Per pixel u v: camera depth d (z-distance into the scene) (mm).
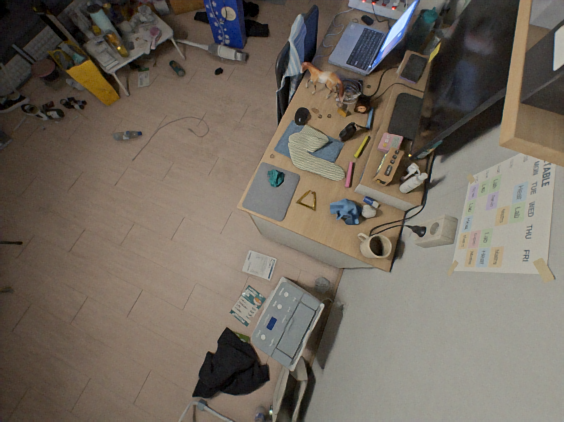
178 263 1520
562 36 229
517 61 280
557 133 239
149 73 2044
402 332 614
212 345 1368
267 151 958
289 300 986
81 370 1332
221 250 1545
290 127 991
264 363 1337
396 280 755
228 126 1860
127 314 1424
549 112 247
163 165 1752
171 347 1366
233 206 1644
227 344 1320
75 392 1298
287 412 1154
